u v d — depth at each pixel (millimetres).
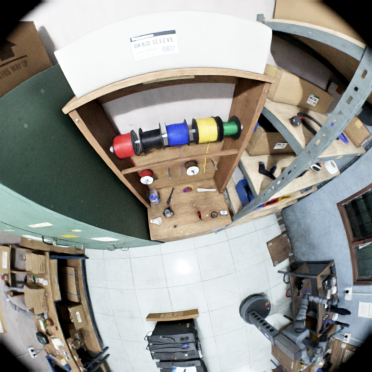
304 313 415
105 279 1470
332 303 307
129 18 89
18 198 126
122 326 1108
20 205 146
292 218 1499
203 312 1241
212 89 466
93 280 1445
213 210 1053
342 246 596
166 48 181
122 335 1020
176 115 577
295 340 272
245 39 150
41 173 187
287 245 1523
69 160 297
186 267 1562
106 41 125
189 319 1104
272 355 596
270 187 487
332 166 606
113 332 1029
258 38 138
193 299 1345
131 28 115
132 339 999
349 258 463
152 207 1094
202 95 492
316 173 643
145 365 718
